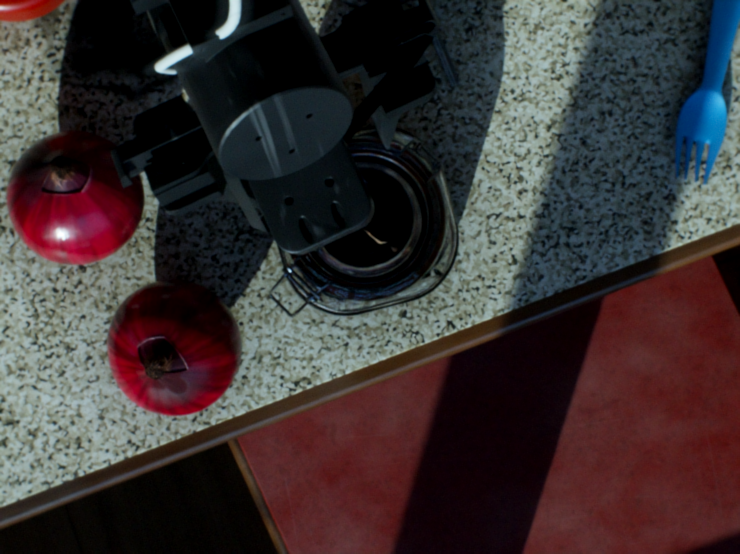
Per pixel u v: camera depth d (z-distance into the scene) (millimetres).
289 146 824
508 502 1406
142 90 1130
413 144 1073
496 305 1134
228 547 1852
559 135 1141
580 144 1142
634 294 1419
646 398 1415
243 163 820
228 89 798
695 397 1417
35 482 1115
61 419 1118
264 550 1854
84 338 1121
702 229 1142
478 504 1405
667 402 1416
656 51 1147
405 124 1137
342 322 1129
